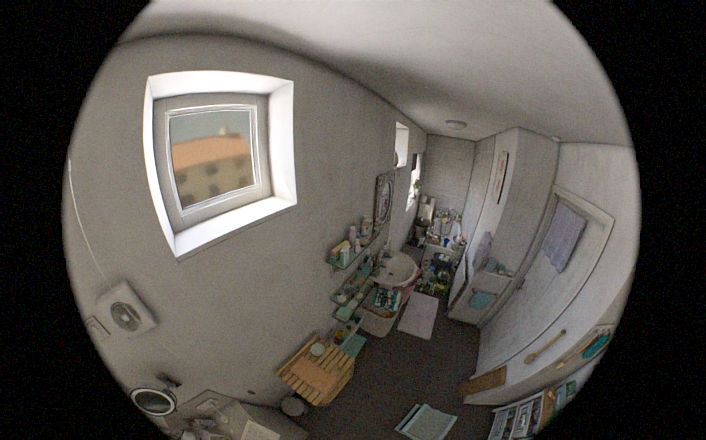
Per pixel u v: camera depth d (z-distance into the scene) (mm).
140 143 133
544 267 705
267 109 584
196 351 275
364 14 215
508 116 694
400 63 493
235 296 460
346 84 701
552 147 608
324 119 658
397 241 2656
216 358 347
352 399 896
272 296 625
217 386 298
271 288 615
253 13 144
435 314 1831
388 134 1314
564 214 513
